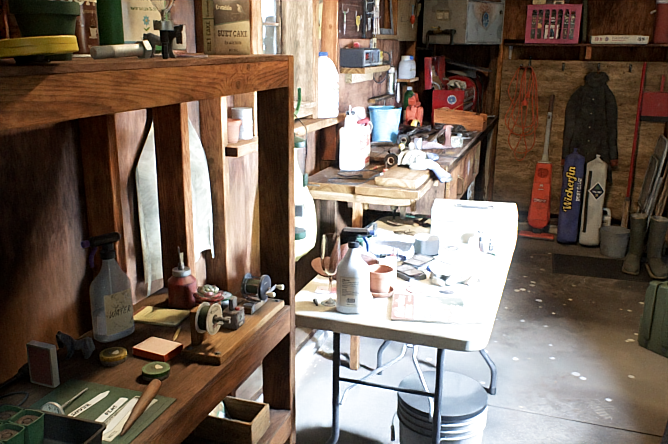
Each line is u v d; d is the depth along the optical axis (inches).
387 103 170.55
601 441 103.89
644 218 177.89
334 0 128.75
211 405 56.24
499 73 211.18
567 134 203.21
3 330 61.51
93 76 38.34
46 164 64.57
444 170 131.50
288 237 69.39
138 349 59.49
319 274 90.13
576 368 126.86
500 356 131.26
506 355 131.71
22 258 62.83
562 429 106.91
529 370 125.84
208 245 93.80
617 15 196.15
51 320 67.31
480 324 74.28
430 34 191.99
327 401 114.23
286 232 69.32
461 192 149.96
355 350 123.83
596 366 127.76
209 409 55.97
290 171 67.79
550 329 143.88
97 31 49.74
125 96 41.27
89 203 70.24
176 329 65.18
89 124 67.74
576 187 199.55
